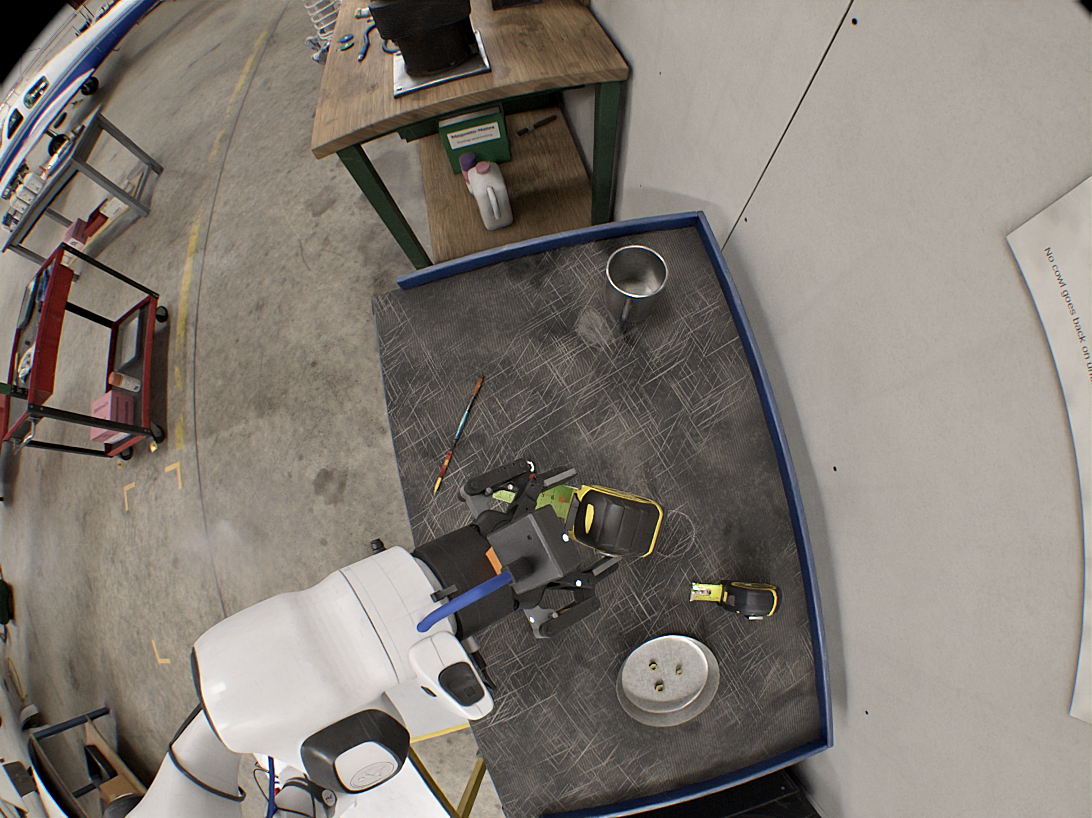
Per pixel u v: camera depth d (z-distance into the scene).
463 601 0.227
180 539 1.569
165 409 1.628
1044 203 0.140
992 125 0.148
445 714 1.258
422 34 0.590
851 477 0.527
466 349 0.646
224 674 0.175
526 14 0.759
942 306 0.292
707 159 0.634
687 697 0.583
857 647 0.559
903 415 0.394
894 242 0.323
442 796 0.756
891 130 0.253
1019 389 0.227
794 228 0.486
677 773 0.583
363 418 1.601
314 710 0.202
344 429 1.599
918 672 0.403
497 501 0.626
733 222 0.642
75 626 1.524
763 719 0.589
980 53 0.113
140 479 1.600
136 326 1.530
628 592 0.612
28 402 0.727
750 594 0.538
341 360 1.624
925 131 0.216
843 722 0.608
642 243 0.658
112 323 1.490
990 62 0.111
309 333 1.639
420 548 0.295
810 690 0.591
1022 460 0.236
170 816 0.160
